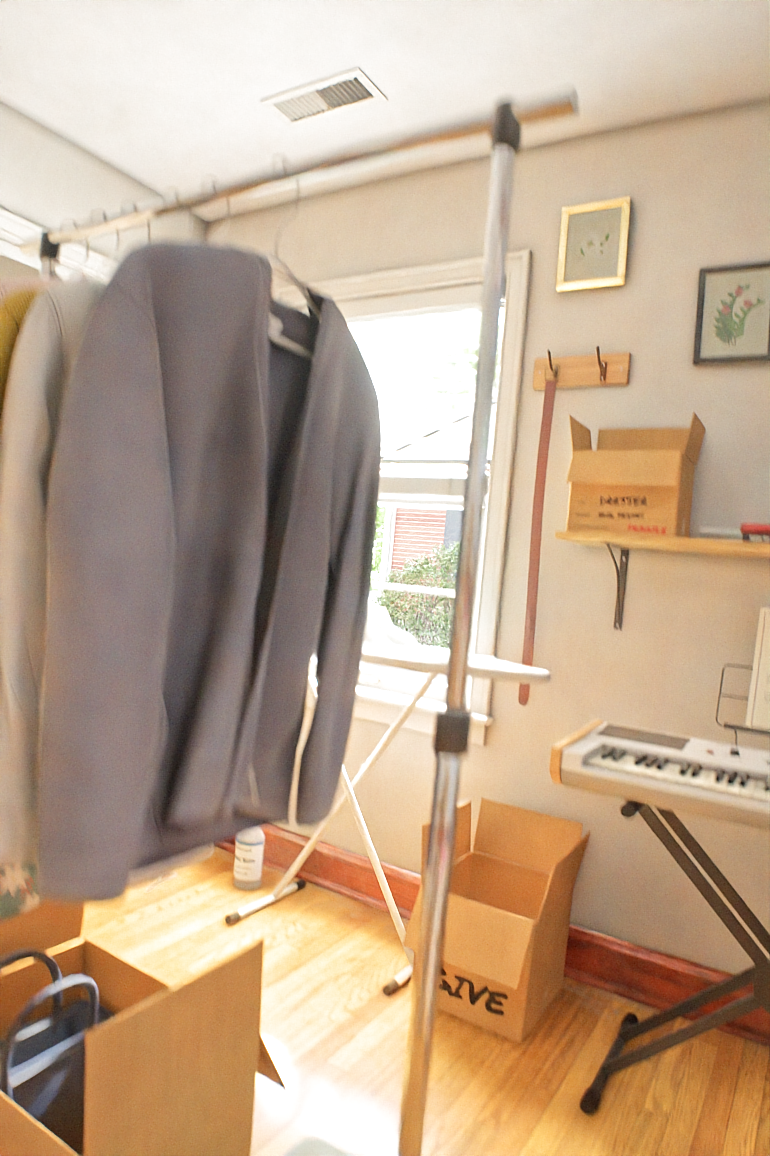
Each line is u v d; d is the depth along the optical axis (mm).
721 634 1874
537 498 2088
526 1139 1389
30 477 717
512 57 1800
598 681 2037
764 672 1694
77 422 654
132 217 989
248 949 998
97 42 1857
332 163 811
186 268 725
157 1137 871
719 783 1443
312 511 927
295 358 930
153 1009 853
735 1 1528
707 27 1617
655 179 1992
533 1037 1728
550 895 1735
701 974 1849
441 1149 1347
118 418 660
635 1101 1520
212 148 2355
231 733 805
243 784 836
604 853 2010
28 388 714
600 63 1786
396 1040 1676
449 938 1756
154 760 765
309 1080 1511
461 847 2064
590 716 2045
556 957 1886
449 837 711
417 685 2419
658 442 1948
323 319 882
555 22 1662
